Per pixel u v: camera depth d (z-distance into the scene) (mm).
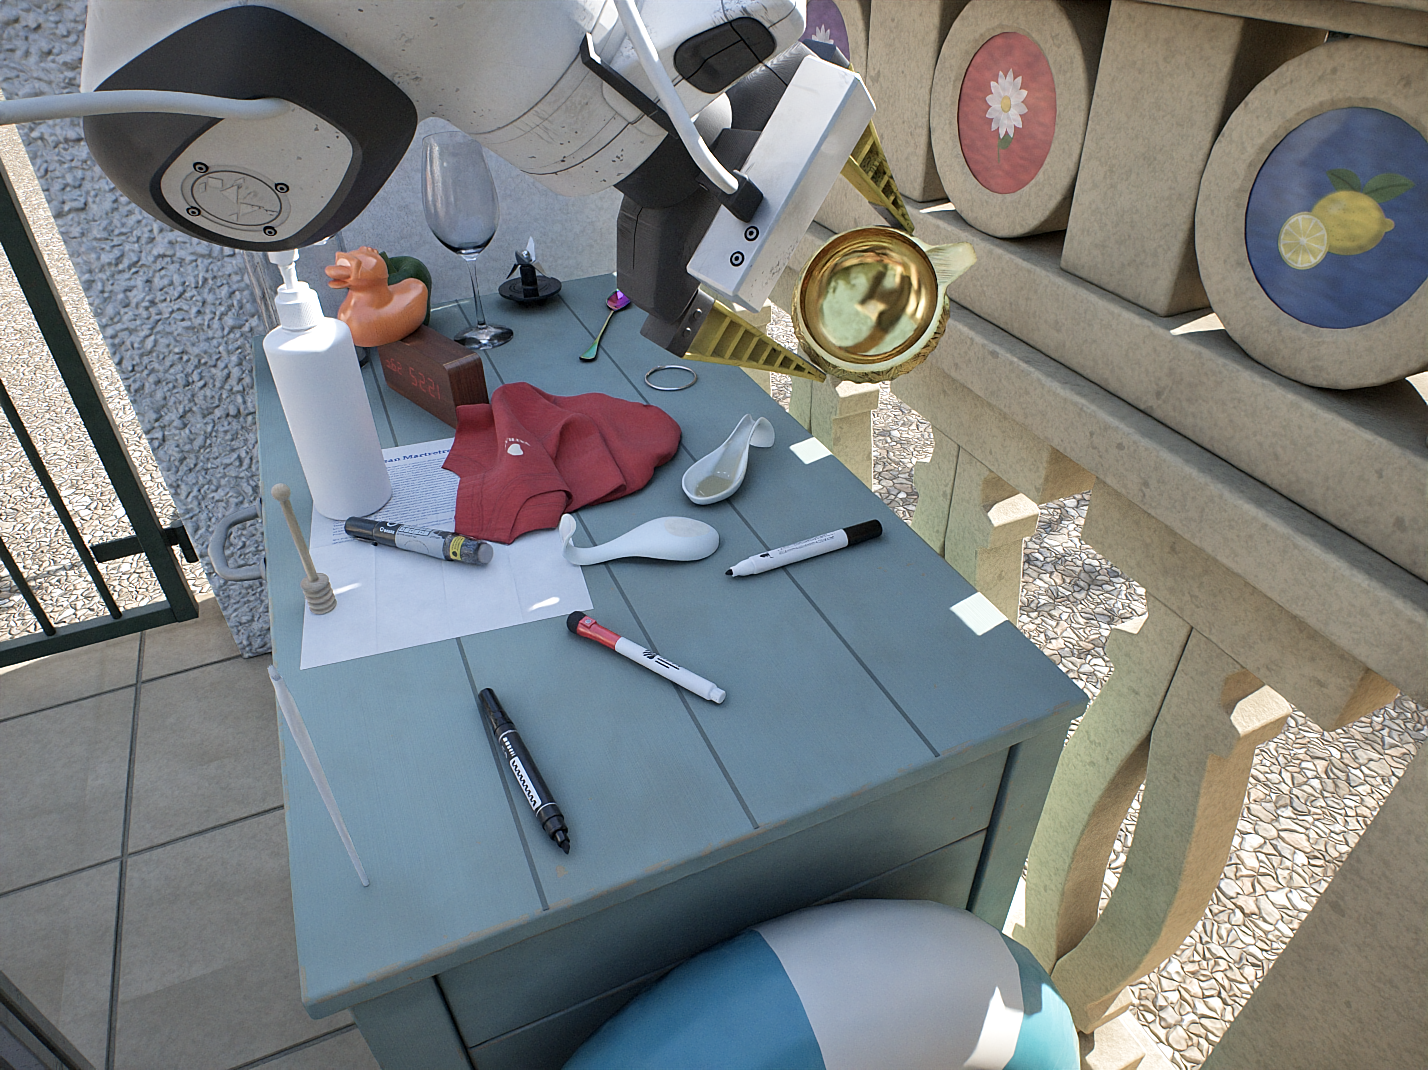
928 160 714
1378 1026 445
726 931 605
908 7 678
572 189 336
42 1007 964
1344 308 443
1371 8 378
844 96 322
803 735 580
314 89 263
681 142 343
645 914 553
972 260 465
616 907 536
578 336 1080
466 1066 555
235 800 1191
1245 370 488
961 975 561
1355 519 449
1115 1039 853
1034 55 585
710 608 681
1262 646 542
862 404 980
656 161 344
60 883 1089
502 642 654
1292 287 466
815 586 700
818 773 556
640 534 727
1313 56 418
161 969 1002
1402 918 419
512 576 714
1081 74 548
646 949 576
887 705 600
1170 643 617
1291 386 471
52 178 975
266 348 691
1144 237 538
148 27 253
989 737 578
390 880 499
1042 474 690
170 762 1244
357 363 730
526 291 1137
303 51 256
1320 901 463
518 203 1215
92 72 268
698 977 542
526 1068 598
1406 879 413
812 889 622
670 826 526
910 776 561
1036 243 653
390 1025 499
